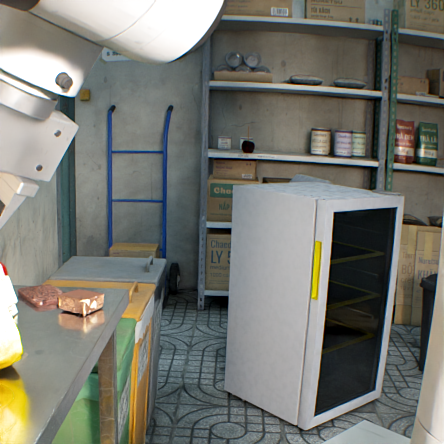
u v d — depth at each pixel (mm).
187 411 2436
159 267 2188
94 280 2041
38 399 688
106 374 1129
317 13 3084
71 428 1431
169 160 3820
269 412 2430
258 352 2381
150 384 2188
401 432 2259
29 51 405
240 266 2366
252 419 2374
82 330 907
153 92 3682
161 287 2185
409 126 3255
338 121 3614
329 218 1998
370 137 3593
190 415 2404
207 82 3217
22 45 403
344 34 3290
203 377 2749
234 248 2372
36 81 418
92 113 3765
